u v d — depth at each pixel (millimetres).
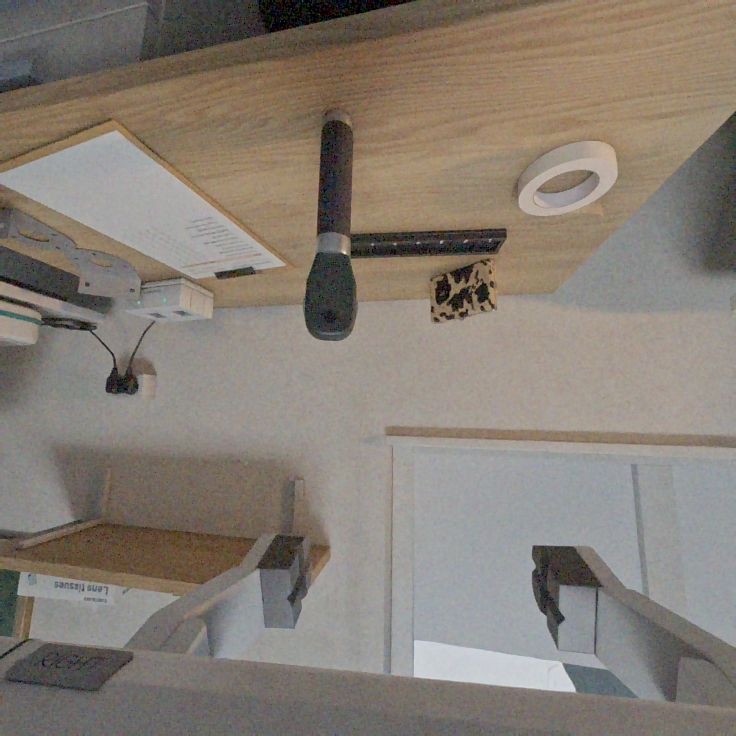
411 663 784
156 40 369
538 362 706
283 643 724
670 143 319
